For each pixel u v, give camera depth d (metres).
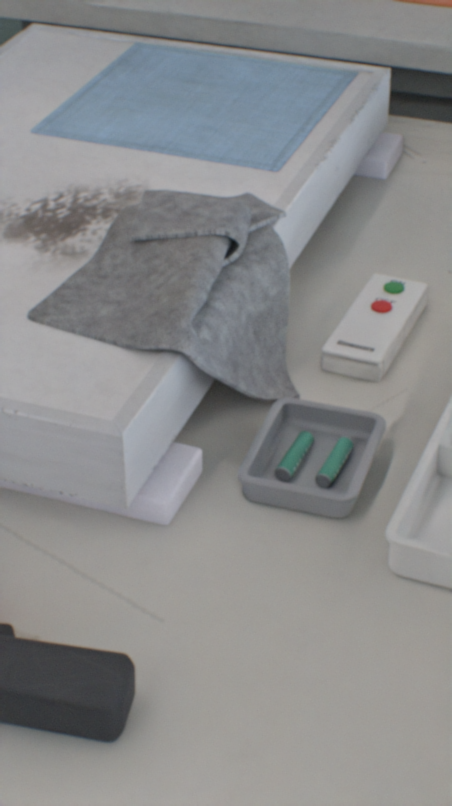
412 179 1.264
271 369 0.982
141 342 0.895
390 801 0.695
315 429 0.946
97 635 0.793
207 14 1.447
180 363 0.893
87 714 0.712
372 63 1.407
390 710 0.745
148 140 1.161
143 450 0.859
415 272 1.126
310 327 1.059
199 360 0.886
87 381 0.873
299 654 0.779
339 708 0.746
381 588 0.823
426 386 0.994
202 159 1.131
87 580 0.830
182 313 0.892
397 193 1.242
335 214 1.209
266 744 0.726
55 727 0.722
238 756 0.720
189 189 1.089
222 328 0.930
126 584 0.827
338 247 1.161
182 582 0.828
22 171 1.118
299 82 1.261
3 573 0.836
